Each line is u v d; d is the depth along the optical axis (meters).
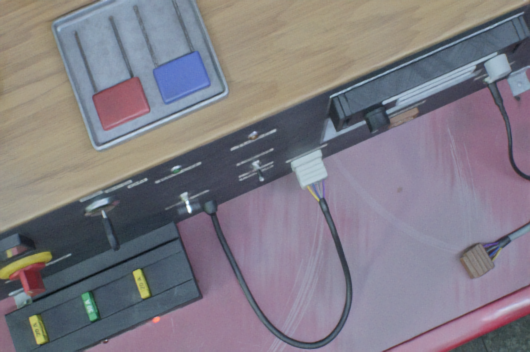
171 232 1.163
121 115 0.823
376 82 0.895
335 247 1.189
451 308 1.178
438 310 1.178
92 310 1.112
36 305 1.131
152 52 0.834
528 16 0.931
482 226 1.193
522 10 0.896
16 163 0.831
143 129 0.820
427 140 1.209
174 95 0.826
